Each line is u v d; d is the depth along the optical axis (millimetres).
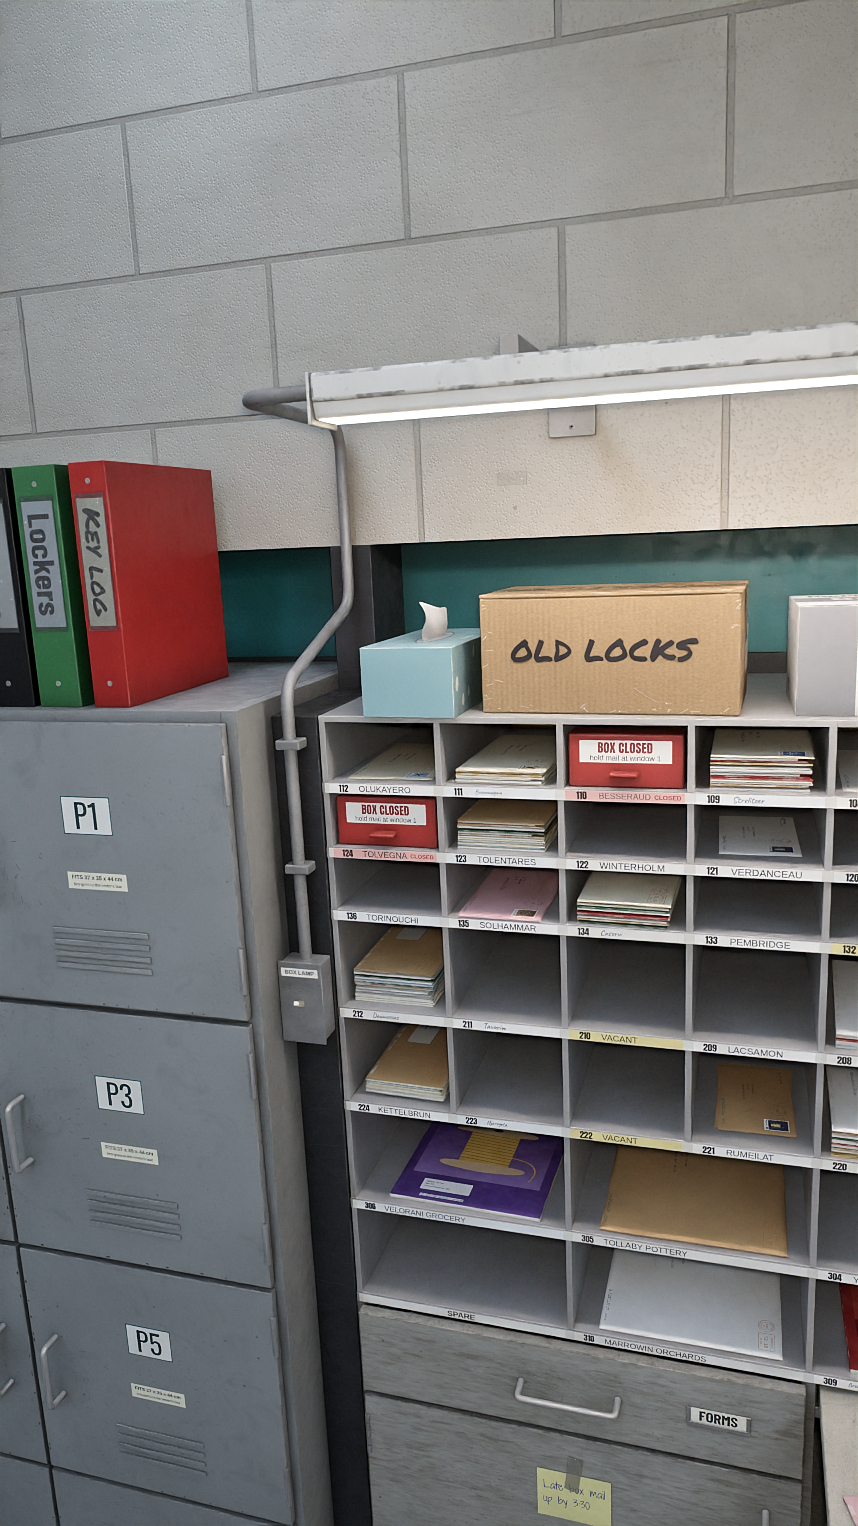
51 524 1262
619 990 1390
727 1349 1335
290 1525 1471
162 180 1437
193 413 1498
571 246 1305
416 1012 1353
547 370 978
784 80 1202
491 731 1507
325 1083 1409
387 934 1500
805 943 1182
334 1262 1470
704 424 1306
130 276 1481
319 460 1459
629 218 1279
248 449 1486
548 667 1224
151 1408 1490
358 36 1324
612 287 1302
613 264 1296
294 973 1339
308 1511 1482
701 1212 1369
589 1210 1392
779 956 1474
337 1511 1569
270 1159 1350
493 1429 1437
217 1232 1385
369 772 1347
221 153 1406
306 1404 1467
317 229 1391
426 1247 1557
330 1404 1528
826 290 1235
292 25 1344
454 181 1328
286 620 1674
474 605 1580
